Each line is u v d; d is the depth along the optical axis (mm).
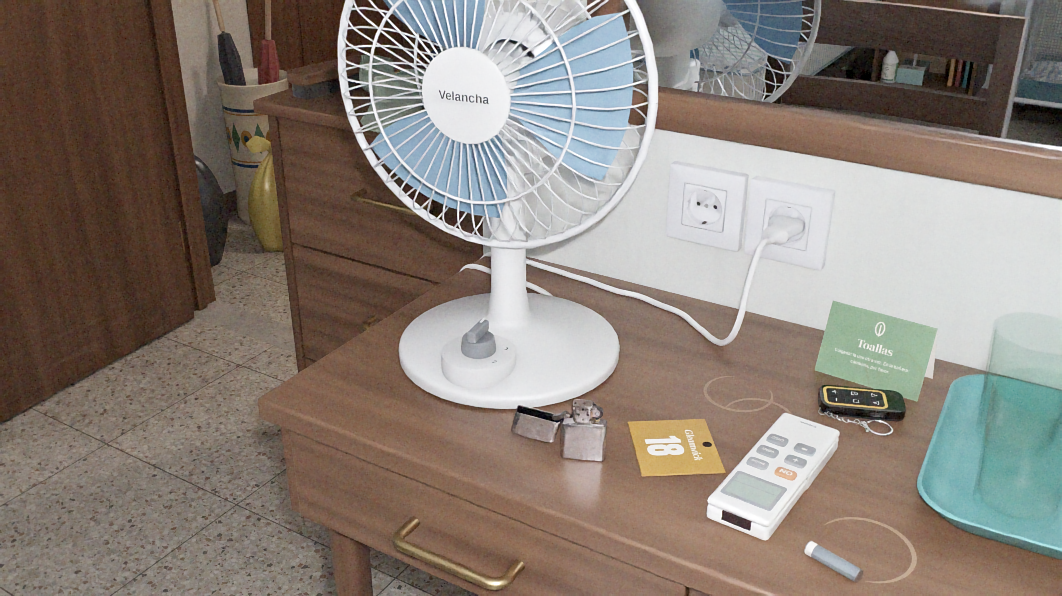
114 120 2316
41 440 2178
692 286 1116
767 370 973
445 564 839
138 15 2308
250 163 3177
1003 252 923
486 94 803
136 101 2359
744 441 865
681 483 812
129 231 2428
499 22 875
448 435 874
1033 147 860
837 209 993
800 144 960
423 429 883
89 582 1778
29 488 2023
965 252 942
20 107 2097
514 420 834
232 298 2805
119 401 2322
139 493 2011
